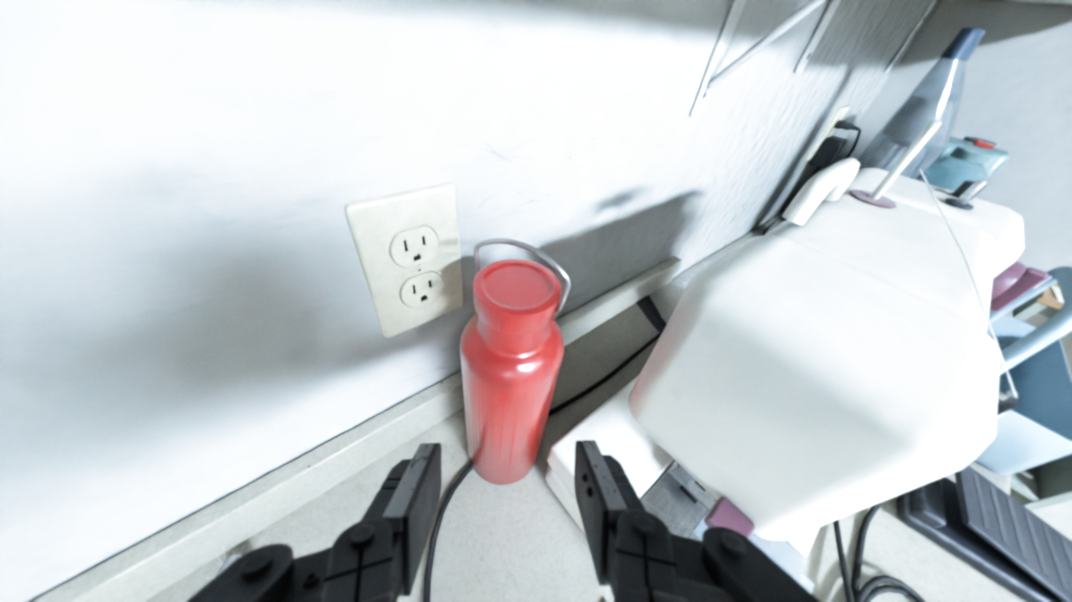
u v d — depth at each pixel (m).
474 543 0.284
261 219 0.166
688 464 0.185
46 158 0.116
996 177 0.774
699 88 0.339
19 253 0.124
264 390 0.221
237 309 0.182
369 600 0.056
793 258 0.154
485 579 0.267
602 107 0.270
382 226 0.203
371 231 0.200
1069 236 0.730
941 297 0.148
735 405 0.148
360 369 0.265
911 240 0.188
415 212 0.212
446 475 0.321
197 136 0.135
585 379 0.422
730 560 0.071
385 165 0.188
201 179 0.143
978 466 0.411
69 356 0.149
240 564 0.067
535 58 0.209
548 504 0.312
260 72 0.136
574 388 0.410
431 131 0.194
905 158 0.213
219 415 0.211
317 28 0.140
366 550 0.071
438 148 0.202
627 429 0.289
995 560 0.301
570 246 0.357
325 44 0.144
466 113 0.201
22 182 0.115
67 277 0.135
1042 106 0.700
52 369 0.148
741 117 0.441
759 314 0.130
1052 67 0.676
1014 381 0.501
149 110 0.124
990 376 0.113
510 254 0.302
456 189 0.227
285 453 0.266
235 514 0.245
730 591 0.067
